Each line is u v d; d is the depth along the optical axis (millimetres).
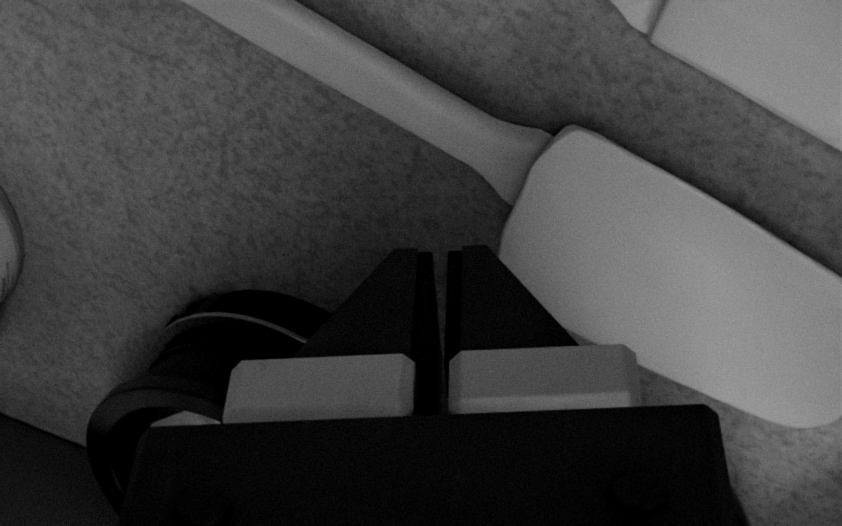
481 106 413
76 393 571
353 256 468
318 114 439
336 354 219
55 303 543
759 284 391
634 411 193
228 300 487
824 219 390
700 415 191
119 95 468
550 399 203
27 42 471
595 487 183
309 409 205
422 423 194
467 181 431
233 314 479
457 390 205
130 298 524
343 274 474
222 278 499
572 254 409
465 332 221
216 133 460
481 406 203
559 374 206
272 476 188
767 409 412
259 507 185
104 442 489
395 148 435
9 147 503
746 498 460
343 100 432
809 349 397
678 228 391
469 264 234
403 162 437
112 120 476
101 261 519
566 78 397
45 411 587
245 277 494
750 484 456
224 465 190
